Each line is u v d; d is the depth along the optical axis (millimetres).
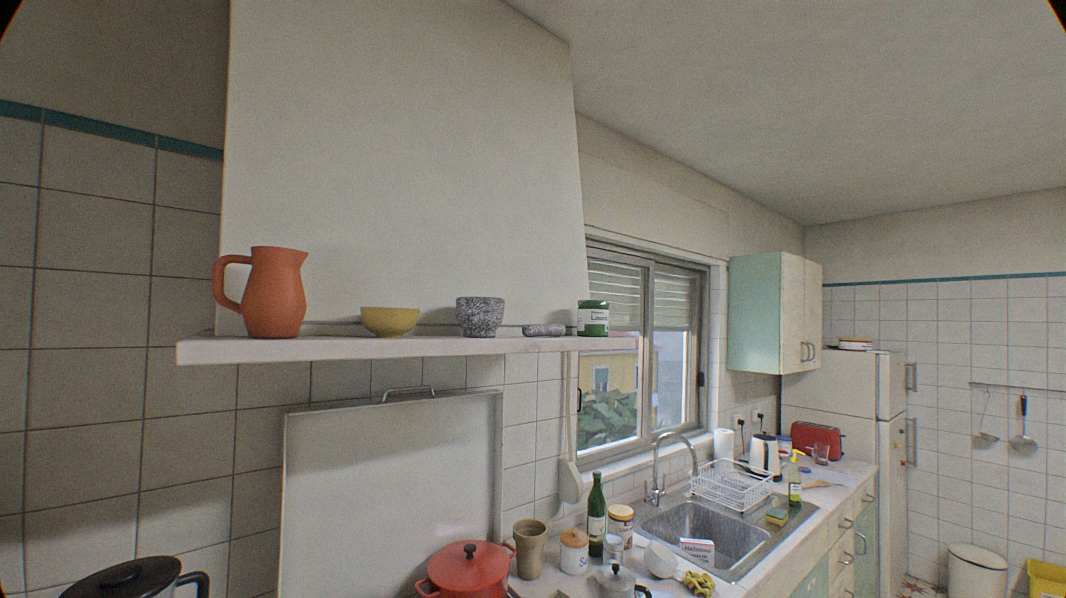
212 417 861
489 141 945
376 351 596
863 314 2935
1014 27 1079
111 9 768
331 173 704
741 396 2514
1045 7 983
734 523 1626
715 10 1051
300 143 679
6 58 679
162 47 814
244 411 896
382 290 734
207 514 856
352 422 983
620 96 1467
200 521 849
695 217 2124
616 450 1830
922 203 2595
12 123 690
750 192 2473
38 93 709
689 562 1319
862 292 2944
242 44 645
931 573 2612
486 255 893
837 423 2541
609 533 1326
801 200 2596
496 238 917
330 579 943
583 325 955
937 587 2574
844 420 2512
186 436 834
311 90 702
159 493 809
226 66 878
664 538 1664
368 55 780
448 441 1147
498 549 1104
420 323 769
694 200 2119
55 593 720
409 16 853
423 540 1092
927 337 2659
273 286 534
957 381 2544
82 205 744
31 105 702
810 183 2286
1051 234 2269
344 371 1031
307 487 917
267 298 528
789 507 1749
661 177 1950
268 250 535
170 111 820
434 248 814
